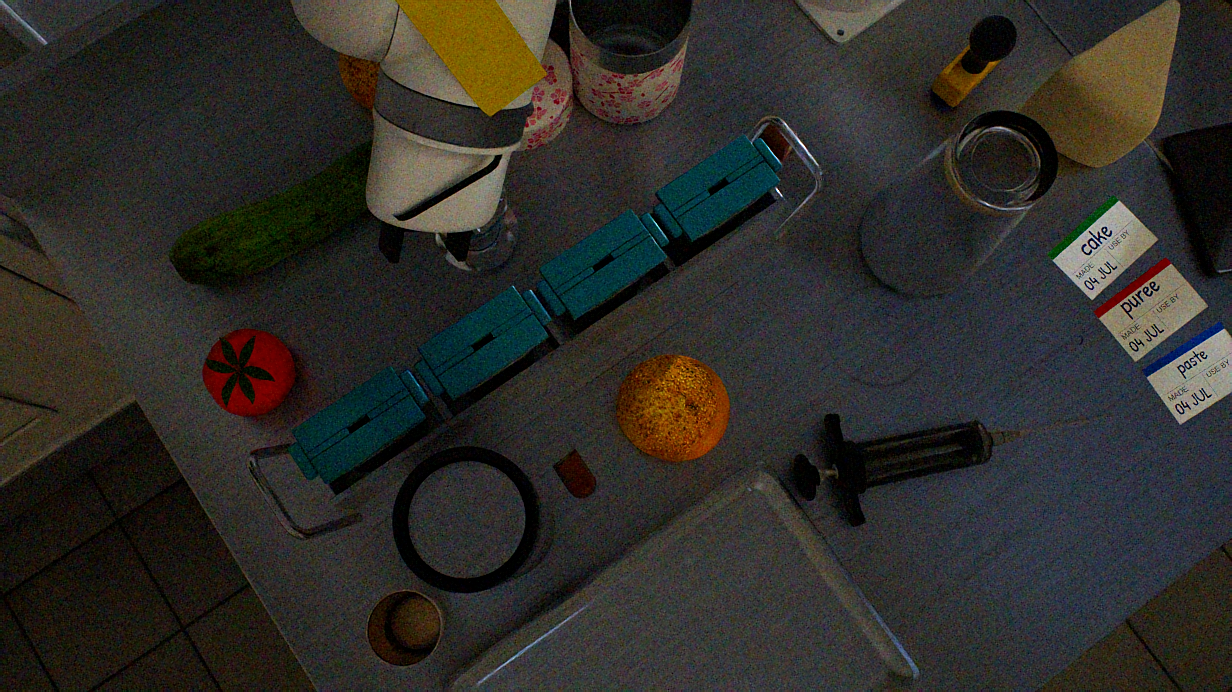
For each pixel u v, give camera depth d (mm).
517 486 491
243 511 659
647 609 650
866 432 677
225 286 689
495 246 677
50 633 1499
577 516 662
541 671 641
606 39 730
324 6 429
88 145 699
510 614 649
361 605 648
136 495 1542
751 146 606
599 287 586
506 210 689
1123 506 671
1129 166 721
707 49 733
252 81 721
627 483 667
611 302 632
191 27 659
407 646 642
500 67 463
